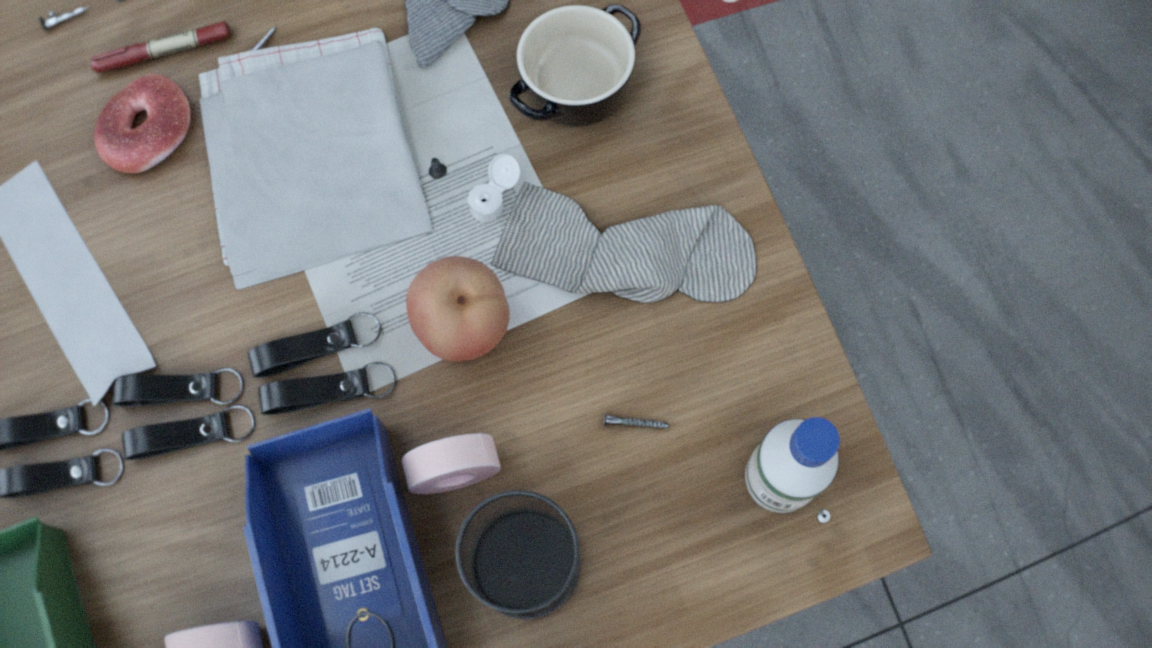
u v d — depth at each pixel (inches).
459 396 32.14
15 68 36.58
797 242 70.43
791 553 30.40
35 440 31.55
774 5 77.08
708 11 76.87
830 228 70.77
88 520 30.81
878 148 72.87
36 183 34.85
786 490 27.80
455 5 36.43
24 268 33.73
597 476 31.26
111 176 34.91
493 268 33.57
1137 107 74.10
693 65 36.13
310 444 30.76
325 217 33.88
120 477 31.28
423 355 32.59
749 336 32.73
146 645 29.51
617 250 32.89
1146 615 61.39
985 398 66.54
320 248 33.65
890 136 73.20
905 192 71.67
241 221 33.92
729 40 76.00
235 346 32.75
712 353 32.55
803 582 30.10
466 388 32.23
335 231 33.76
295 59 36.09
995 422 65.98
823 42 75.93
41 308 33.22
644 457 31.45
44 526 29.41
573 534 26.89
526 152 35.00
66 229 34.21
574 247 33.47
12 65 36.63
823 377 32.24
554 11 34.67
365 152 34.67
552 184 34.59
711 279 33.20
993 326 68.24
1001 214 71.06
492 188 33.73
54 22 36.94
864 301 68.94
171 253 33.88
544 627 29.74
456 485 30.57
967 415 66.17
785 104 74.11
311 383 31.74
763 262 33.58
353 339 32.43
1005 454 65.24
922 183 71.91
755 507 30.89
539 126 35.34
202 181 34.78
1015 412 66.18
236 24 36.99
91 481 31.12
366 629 29.58
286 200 34.10
